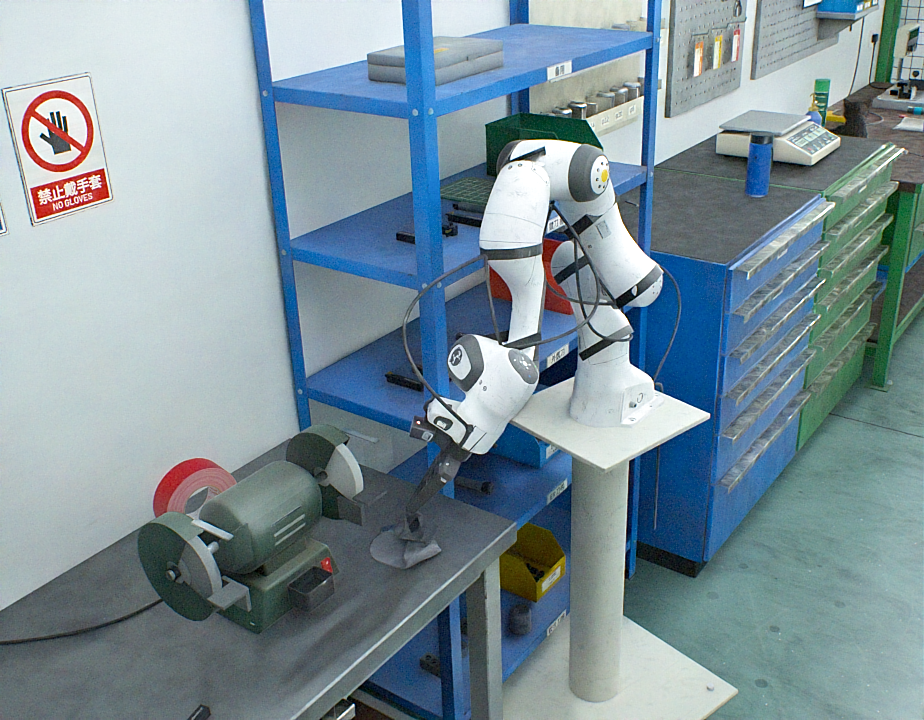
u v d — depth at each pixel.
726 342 2.681
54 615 1.742
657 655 2.739
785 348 3.021
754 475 3.163
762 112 3.632
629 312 2.816
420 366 2.259
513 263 1.800
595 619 2.476
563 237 2.851
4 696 1.573
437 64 1.875
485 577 1.953
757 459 3.031
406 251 2.034
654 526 2.588
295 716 1.519
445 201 2.331
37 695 1.573
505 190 1.793
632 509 2.947
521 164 1.801
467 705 2.425
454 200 2.332
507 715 2.562
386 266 1.961
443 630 2.258
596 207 1.985
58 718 1.528
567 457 2.636
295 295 2.128
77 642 1.679
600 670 2.545
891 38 5.297
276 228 2.083
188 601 1.602
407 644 2.622
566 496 3.210
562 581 2.833
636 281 2.054
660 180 3.286
